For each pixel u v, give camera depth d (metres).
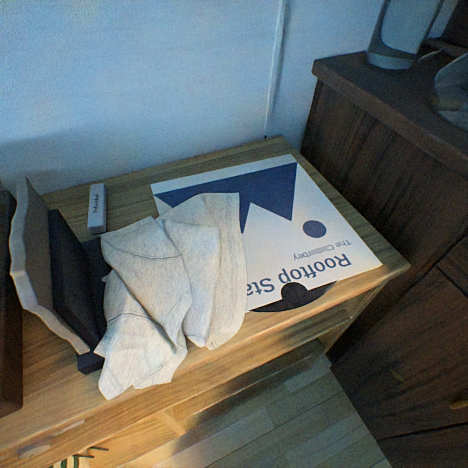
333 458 0.888
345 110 0.588
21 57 0.418
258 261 0.464
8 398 0.295
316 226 0.513
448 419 0.566
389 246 0.495
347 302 0.642
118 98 0.512
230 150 0.662
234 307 0.411
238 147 0.670
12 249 0.264
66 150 0.539
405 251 0.561
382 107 0.482
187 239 0.474
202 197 0.531
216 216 0.521
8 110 0.457
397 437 0.743
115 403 0.354
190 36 0.489
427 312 0.531
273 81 0.601
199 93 0.566
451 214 0.457
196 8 0.464
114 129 0.548
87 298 0.370
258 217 0.524
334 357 0.965
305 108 0.703
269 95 0.622
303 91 0.665
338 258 0.470
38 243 0.302
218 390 0.739
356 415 0.961
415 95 0.498
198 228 0.471
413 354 0.597
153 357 0.360
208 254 0.454
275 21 0.529
